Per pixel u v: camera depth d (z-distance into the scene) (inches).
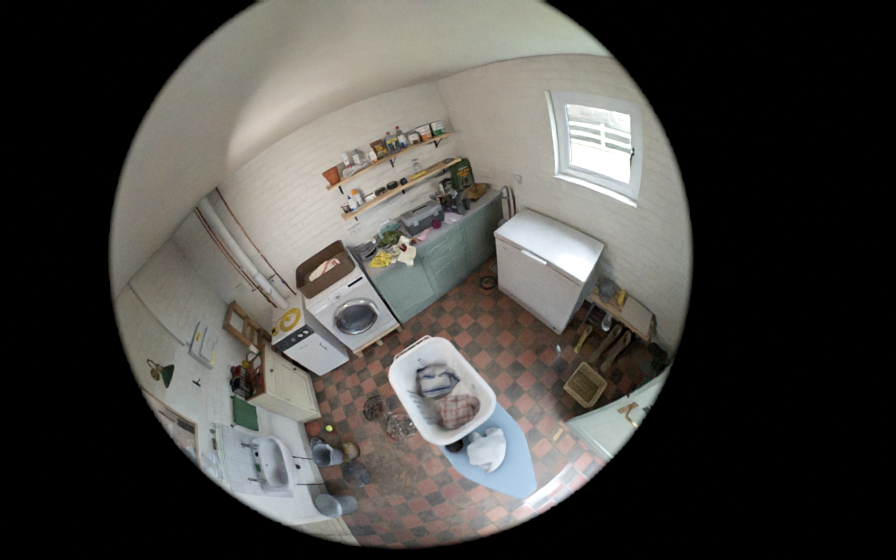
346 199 79.38
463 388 34.74
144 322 20.39
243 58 6.86
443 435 25.28
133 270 18.73
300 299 79.35
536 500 16.35
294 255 78.92
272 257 74.62
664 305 22.45
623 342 35.77
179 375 25.36
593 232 48.80
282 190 66.08
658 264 24.50
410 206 93.77
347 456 46.28
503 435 24.04
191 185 25.64
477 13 9.85
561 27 7.59
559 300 52.38
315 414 64.77
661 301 23.96
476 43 21.93
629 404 10.81
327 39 11.14
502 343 69.32
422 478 39.03
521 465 17.45
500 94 50.66
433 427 27.75
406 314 89.40
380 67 28.49
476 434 25.68
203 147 16.80
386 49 19.58
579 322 58.51
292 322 69.98
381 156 73.39
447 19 11.87
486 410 25.06
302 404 61.80
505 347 67.54
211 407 29.69
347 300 71.81
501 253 71.54
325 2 5.02
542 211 67.95
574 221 55.19
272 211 67.40
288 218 71.65
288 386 63.08
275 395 51.87
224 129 17.59
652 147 14.54
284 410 56.01
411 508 29.06
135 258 17.06
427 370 38.11
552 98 37.97
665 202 16.99
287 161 62.34
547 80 32.31
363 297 73.99
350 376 81.11
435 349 38.69
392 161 80.51
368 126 69.49
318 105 39.91
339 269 67.54
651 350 21.11
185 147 12.12
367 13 8.43
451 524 19.68
